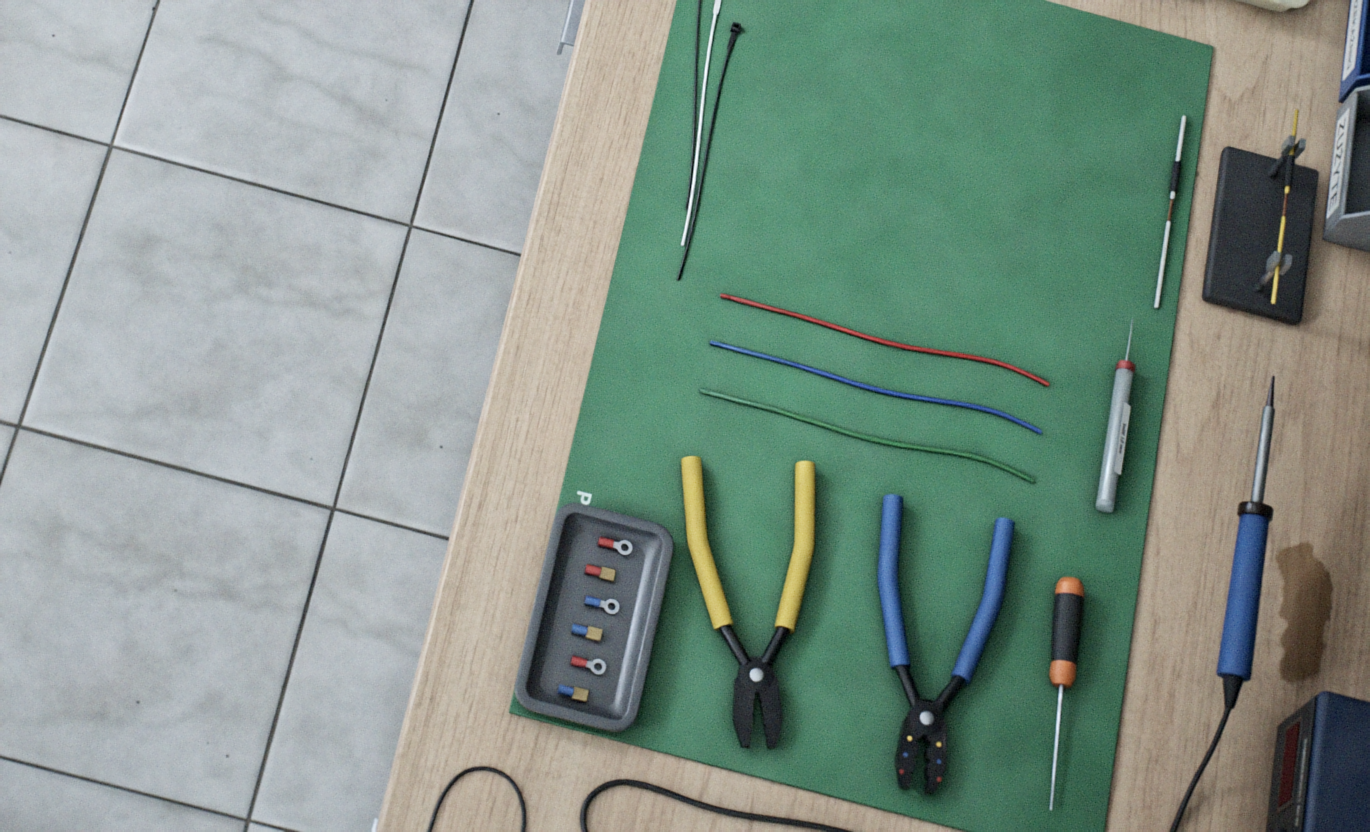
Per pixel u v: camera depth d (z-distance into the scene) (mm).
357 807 2804
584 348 2058
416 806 1904
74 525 2877
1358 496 2103
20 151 3035
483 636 1959
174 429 2934
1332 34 2265
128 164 3047
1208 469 2093
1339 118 2224
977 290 2121
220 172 3060
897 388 2079
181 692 2824
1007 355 2103
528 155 3123
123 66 3093
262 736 2818
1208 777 1996
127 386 2945
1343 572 2076
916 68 2191
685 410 2047
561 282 2076
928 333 2101
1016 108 2190
